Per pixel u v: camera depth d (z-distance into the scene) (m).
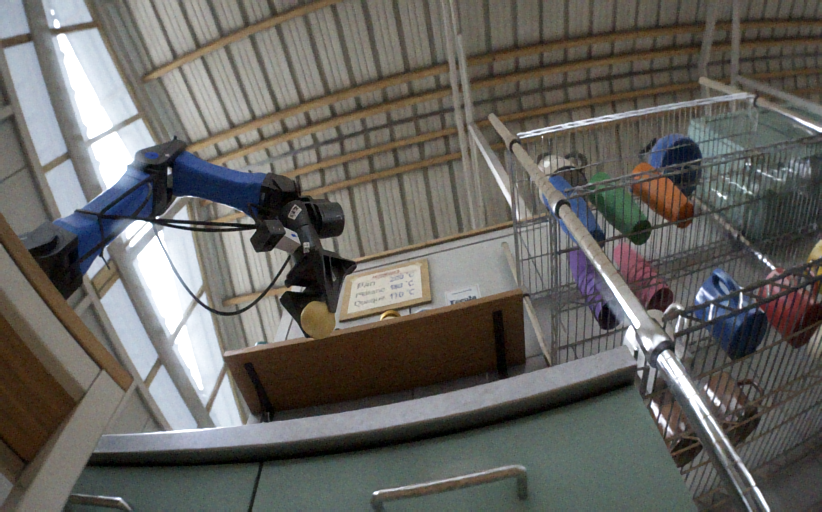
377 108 3.487
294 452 0.396
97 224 0.464
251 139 3.596
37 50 1.842
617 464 0.307
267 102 3.386
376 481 0.356
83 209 0.469
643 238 0.783
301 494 0.358
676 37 3.242
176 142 0.679
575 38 3.250
